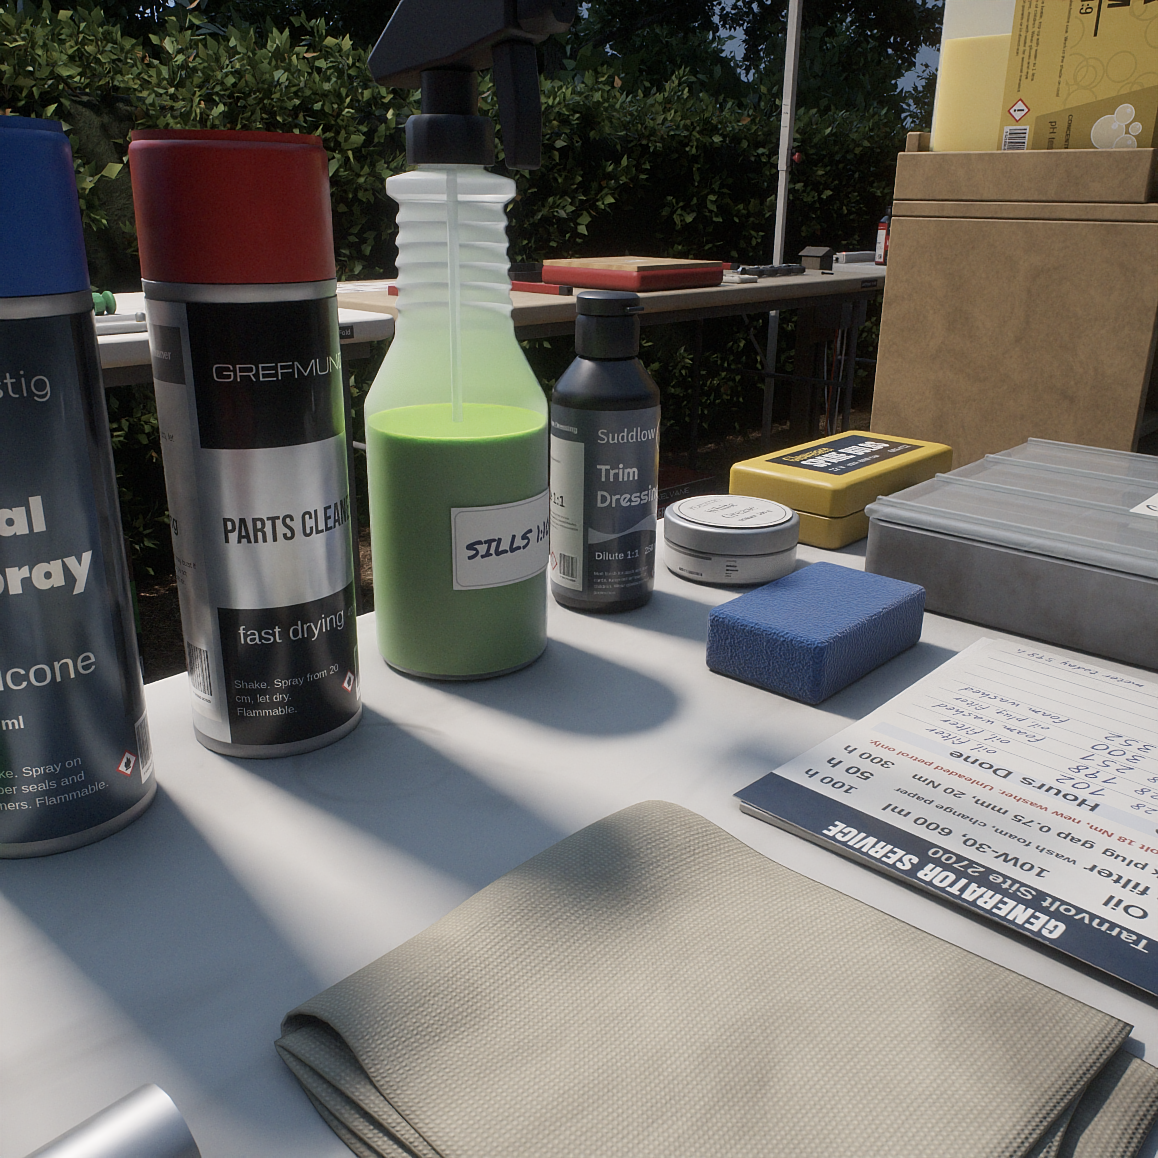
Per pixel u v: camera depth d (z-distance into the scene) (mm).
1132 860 346
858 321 3341
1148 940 308
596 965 292
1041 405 806
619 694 468
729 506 629
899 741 420
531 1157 231
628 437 527
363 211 3002
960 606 552
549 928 300
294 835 361
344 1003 266
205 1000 286
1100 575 502
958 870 339
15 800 339
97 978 294
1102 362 771
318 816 372
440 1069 254
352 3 20973
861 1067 259
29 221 298
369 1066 251
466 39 404
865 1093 251
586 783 396
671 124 3610
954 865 342
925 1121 242
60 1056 267
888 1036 268
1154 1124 252
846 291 3130
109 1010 282
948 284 831
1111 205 743
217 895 329
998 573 535
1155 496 582
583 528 542
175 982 293
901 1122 242
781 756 417
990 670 485
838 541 662
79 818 349
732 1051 264
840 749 413
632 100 3807
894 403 884
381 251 3077
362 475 3113
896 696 460
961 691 464
